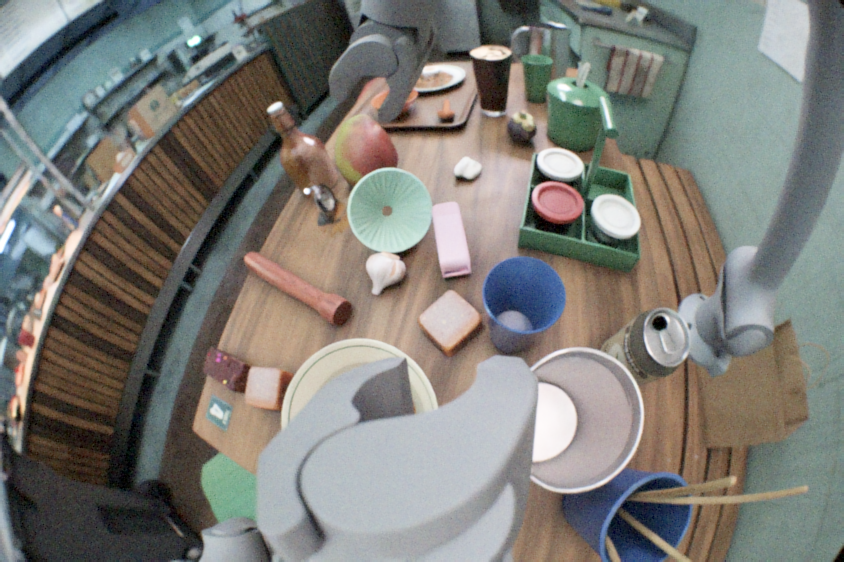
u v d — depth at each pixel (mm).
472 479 52
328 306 355
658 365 177
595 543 121
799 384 163
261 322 412
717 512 244
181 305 1545
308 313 402
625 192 374
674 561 227
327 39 2302
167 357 1354
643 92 749
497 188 450
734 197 495
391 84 232
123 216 985
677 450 381
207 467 566
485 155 498
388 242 402
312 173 482
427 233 430
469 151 512
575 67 1114
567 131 436
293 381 278
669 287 572
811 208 58
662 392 244
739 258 182
